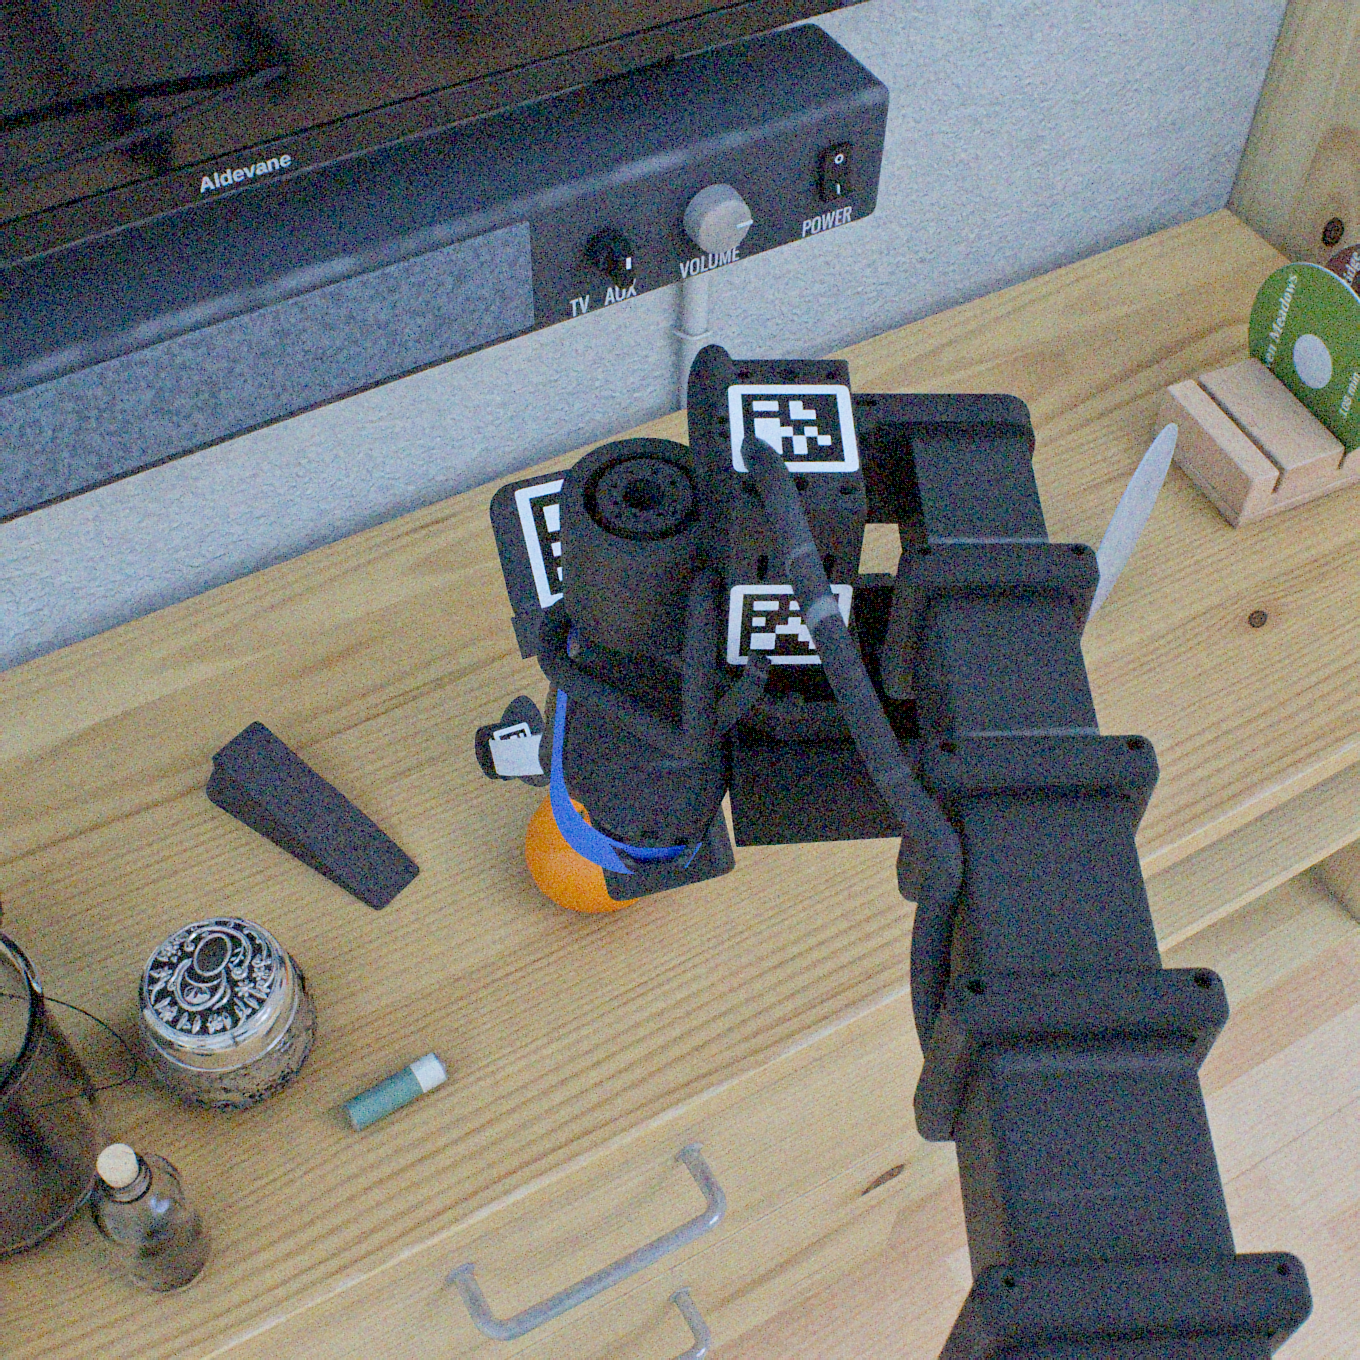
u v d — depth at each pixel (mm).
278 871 865
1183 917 1159
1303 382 1039
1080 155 1170
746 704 434
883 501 455
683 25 822
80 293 780
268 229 812
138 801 889
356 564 995
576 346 1051
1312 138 1195
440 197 830
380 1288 784
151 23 685
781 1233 1049
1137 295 1168
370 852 864
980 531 414
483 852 876
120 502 951
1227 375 1056
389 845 868
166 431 809
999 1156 311
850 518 400
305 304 800
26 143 693
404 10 741
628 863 467
